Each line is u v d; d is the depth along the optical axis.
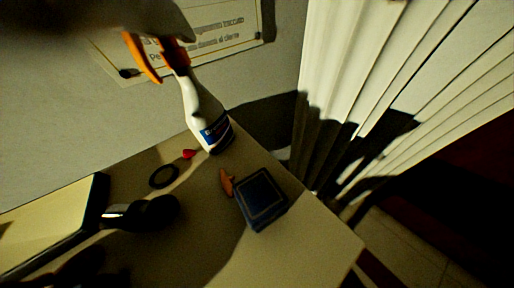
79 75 0.220
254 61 0.382
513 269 0.534
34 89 0.207
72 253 0.188
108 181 0.264
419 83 0.369
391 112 0.447
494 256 0.549
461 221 0.558
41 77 0.204
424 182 0.578
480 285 0.627
